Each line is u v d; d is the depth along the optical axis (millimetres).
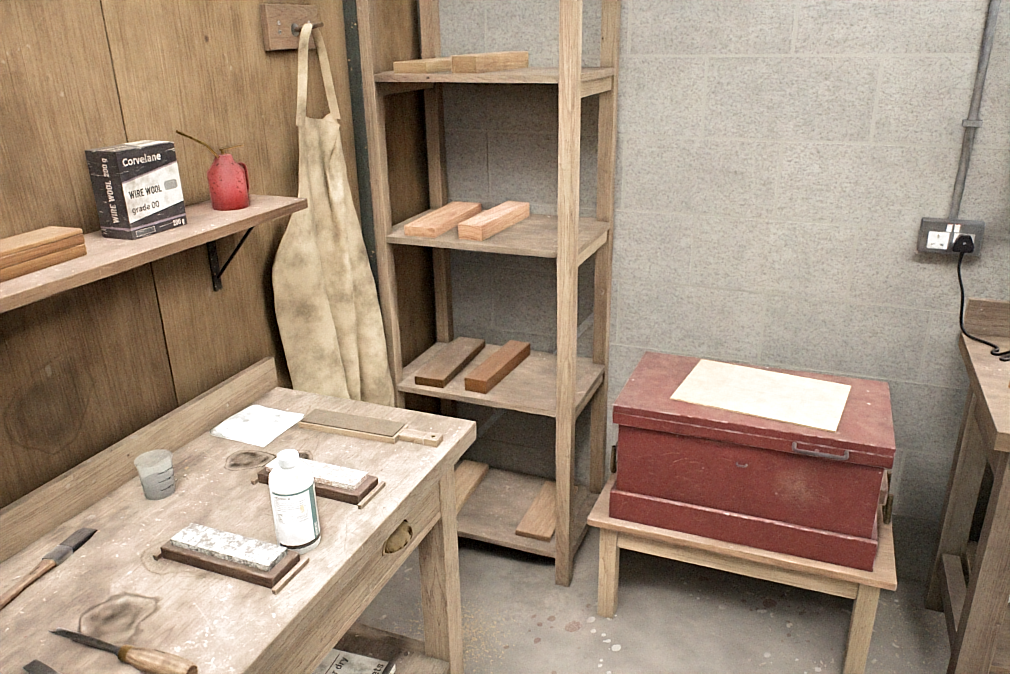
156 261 1607
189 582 1260
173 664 1053
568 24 1891
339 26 2087
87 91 1411
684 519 2141
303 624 1209
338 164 2044
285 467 1278
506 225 2357
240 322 1868
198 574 1278
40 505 1370
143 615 1190
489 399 2366
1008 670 1861
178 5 1578
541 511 2648
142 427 1627
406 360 2673
